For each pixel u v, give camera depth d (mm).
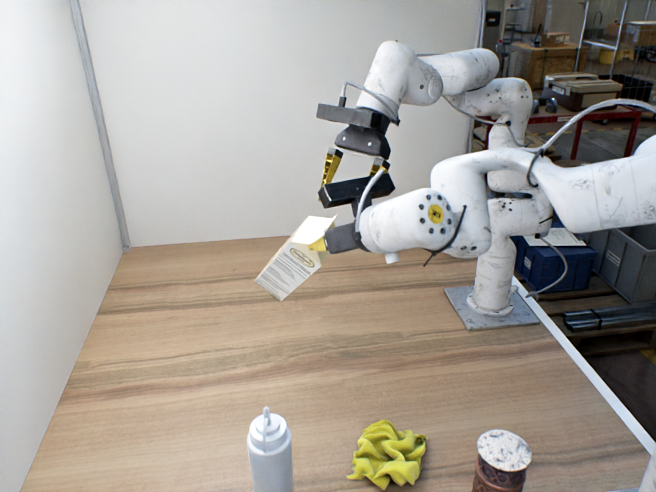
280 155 1785
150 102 1655
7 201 1042
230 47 1612
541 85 7248
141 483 1016
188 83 1644
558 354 1323
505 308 1465
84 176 1498
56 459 1069
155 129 1695
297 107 1720
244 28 1593
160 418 1160
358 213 785
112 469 1045
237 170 1790
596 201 647
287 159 1795
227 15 1571
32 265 1130
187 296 1584
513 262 1403
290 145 1774
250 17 1582
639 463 1035
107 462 1060
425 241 699
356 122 908
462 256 753
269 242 1880
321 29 1622
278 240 1892
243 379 1264
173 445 1095
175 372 1290
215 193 1817
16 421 1012
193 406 1190
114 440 1109
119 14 1535
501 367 1284
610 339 2717
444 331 1413
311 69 1672
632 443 1078
